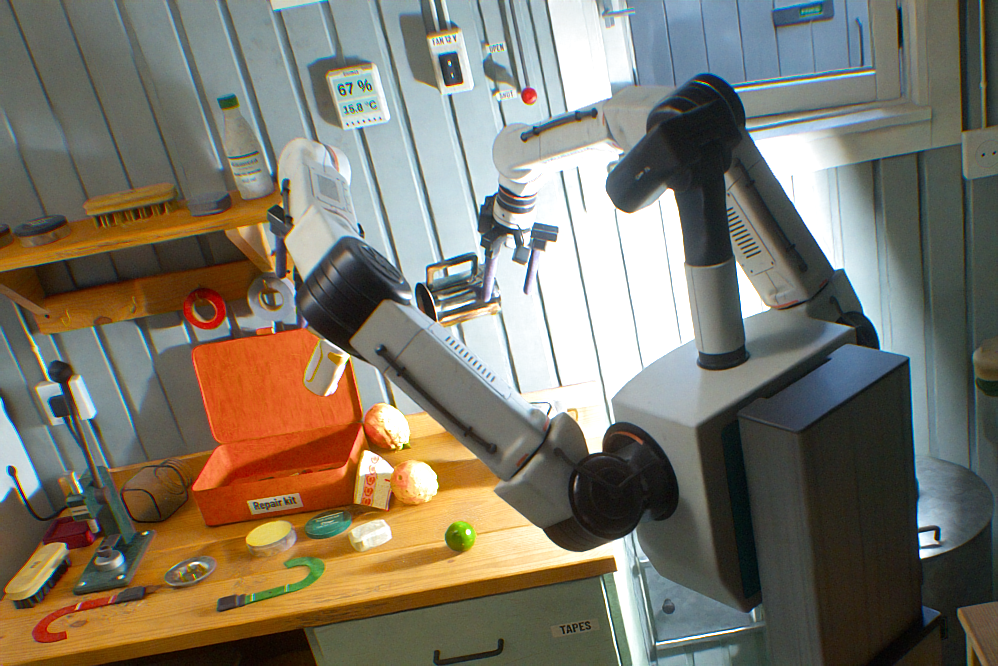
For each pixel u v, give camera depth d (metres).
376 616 1.998
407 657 2.042
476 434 1.414
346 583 2.031
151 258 2.278
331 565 2.091
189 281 2.287
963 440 2.588
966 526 2.131
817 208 2.316
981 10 2.148
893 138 2.252
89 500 2.117
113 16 2.068
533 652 2.055
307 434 2.393
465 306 2.051
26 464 2.431
